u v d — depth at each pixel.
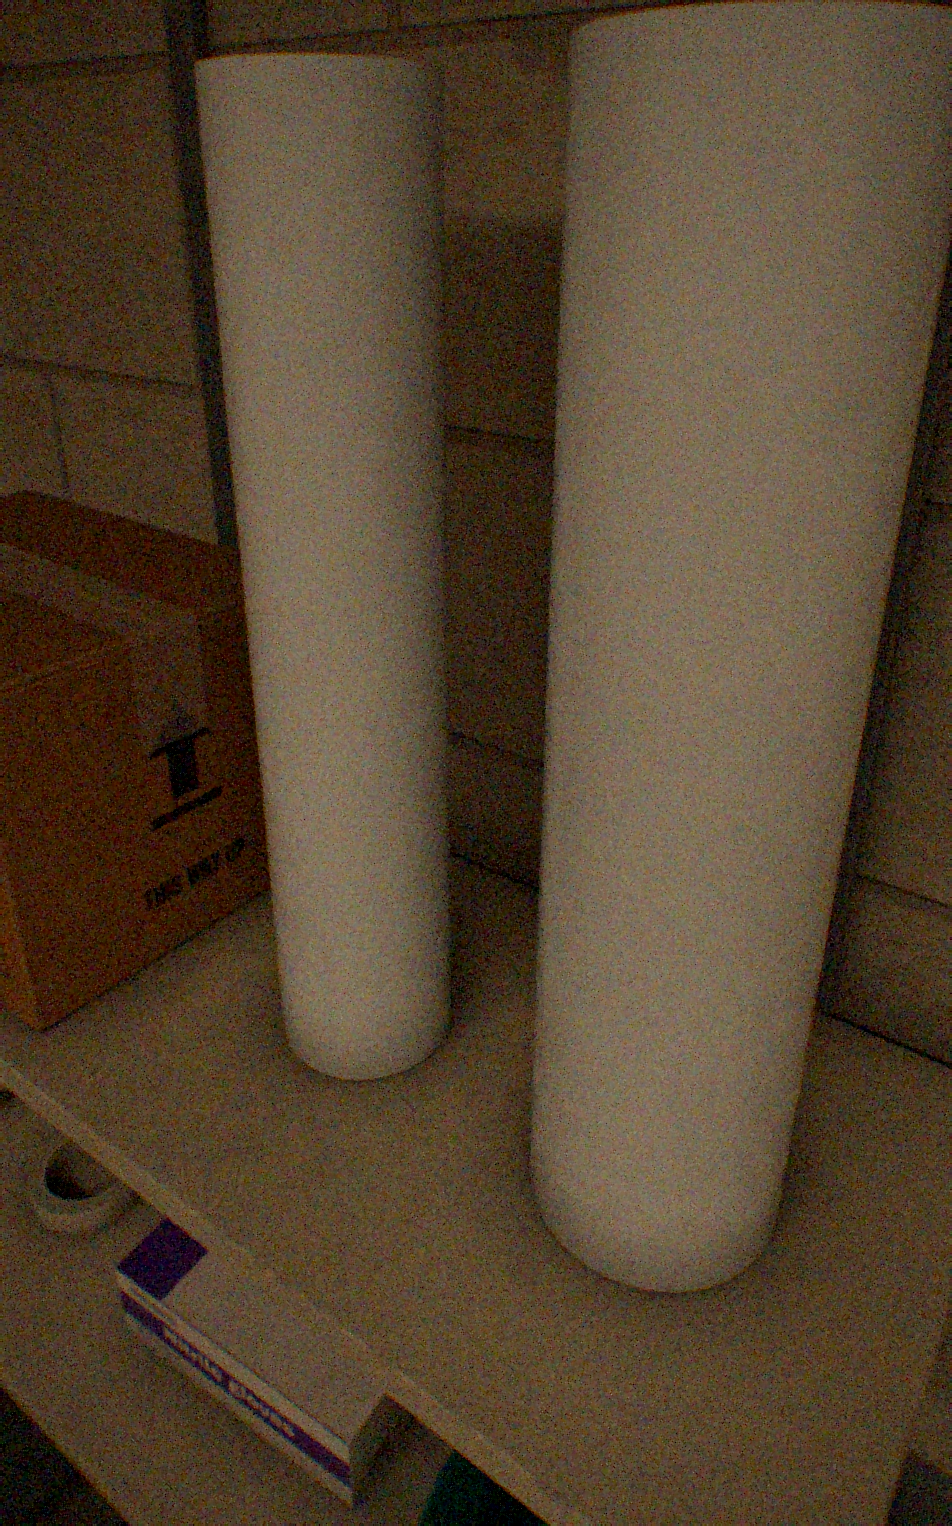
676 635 0.338
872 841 0.581
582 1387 0.426
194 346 0.771
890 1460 0.402
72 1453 0.772
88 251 0.805
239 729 0.664
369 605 0.460
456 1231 0.490
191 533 0.846
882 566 0.345
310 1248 0.482
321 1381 0.742
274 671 0.482
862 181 0.280
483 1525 0.717
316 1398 0.731
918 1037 0.606
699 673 0.340
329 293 0.404
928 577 0.516
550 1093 0.460
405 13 0.580
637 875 0.380
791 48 0.266
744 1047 0.407
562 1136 0.458
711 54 0.272
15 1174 0.984
